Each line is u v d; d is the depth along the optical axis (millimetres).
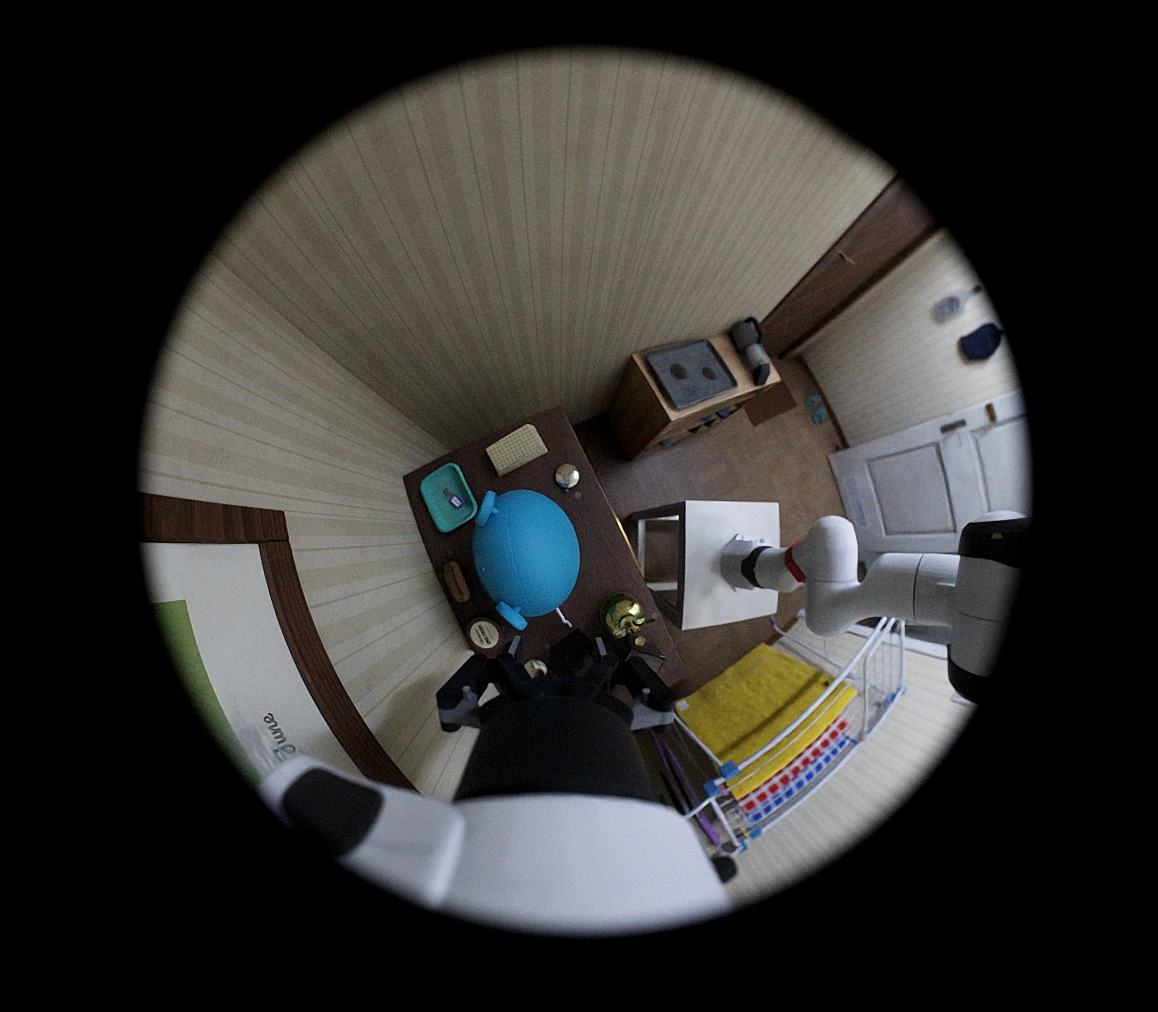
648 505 1349
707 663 1240
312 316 226
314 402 260
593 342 703
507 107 100
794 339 1366
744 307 757
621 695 458
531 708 78
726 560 673
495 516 310
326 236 144
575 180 230
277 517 150
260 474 150
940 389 666
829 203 267
